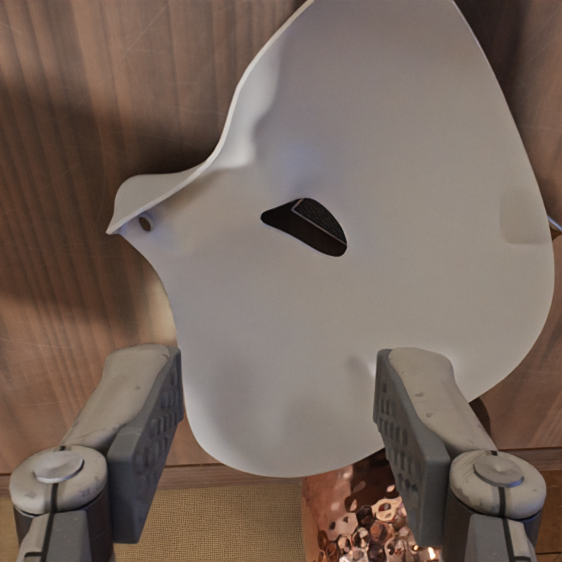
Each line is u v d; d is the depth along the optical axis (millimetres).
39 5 177
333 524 253
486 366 216
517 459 82
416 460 87
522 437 357
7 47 184
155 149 211
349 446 239
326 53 170
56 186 219
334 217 229
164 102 200
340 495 257
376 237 224
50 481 76
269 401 250
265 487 471
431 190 209
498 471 79
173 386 112
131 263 246
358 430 240
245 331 247
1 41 183
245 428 249
